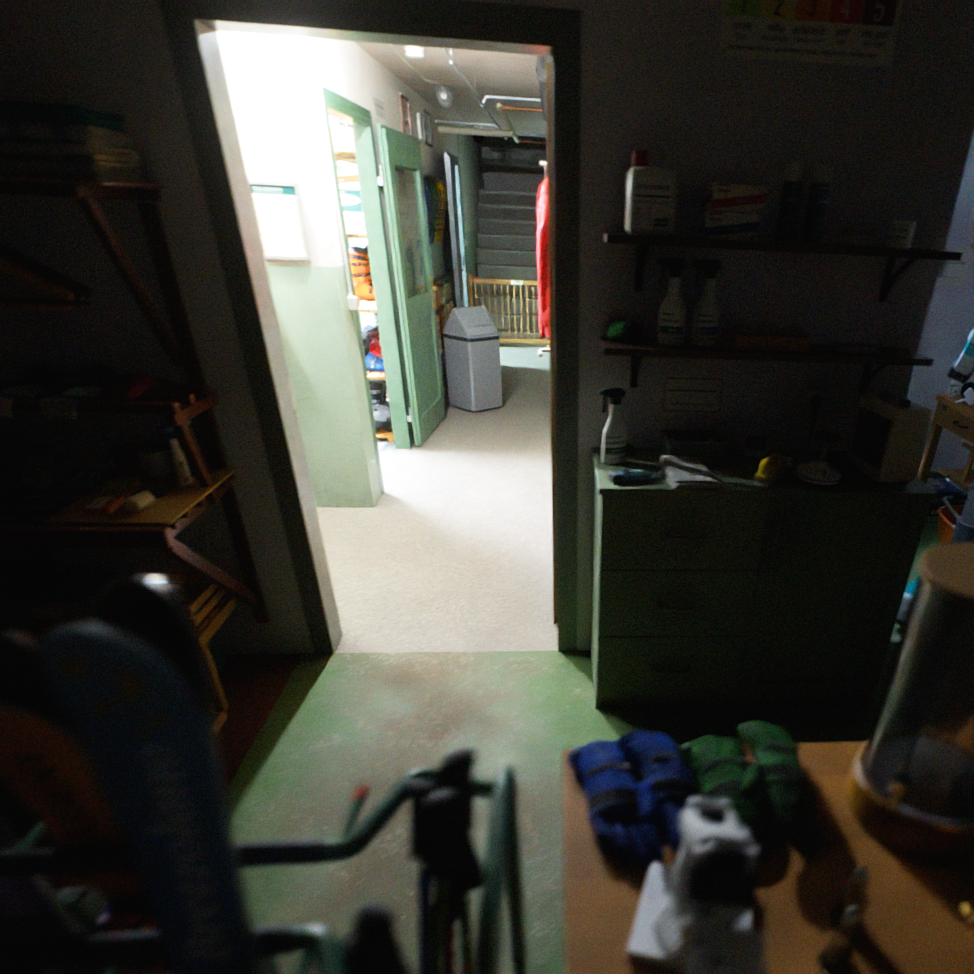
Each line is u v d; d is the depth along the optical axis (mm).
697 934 636
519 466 4999
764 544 2278
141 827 606
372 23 1817
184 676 571
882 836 1100
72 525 1971
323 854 798
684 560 2284
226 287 2114
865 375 2427
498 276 9666
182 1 1762
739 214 1993
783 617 2450
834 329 2339
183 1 1762
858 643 2541
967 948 954
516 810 976
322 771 2259
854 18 1901
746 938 629
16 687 664
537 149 10920
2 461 2105
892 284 2245
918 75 1984
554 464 2708
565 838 1087
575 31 1863
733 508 2199
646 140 2010
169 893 637
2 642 652
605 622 2386
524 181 11132
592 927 954
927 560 961
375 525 3977
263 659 2778
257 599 2658
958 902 1019
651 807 1044
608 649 2448
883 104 2014
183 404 2105
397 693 2634
